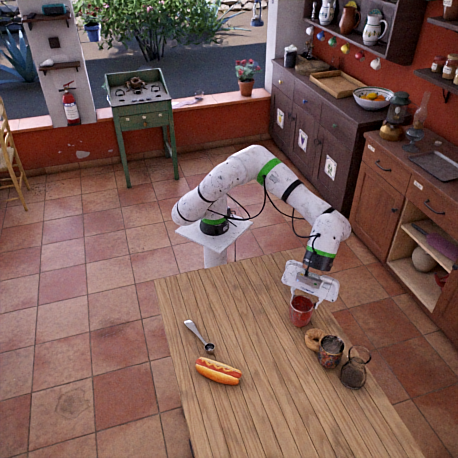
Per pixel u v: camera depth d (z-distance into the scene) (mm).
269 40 4097
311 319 1487
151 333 2546
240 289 1608
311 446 1141
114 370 2349
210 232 2076
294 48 3747
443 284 2582
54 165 4057
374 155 2758
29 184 3937
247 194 3741
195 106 4105
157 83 3766
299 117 3734
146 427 2089
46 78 3571
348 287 2822
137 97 3500
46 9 3185
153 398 2211
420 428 2062
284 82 3876
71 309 2708
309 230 3317
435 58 2487
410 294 2745
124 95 3542
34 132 3813
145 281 2900
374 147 2741
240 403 1242
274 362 1351
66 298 2785
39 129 3793
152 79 3797
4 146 3208
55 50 3464
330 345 1353
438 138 2701
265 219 3442
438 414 2117
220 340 1422
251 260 1738
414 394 2204
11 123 3848
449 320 2384
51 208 3619
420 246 2742
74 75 3622
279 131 4238
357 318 2611
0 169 3302
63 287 2866
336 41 3378
